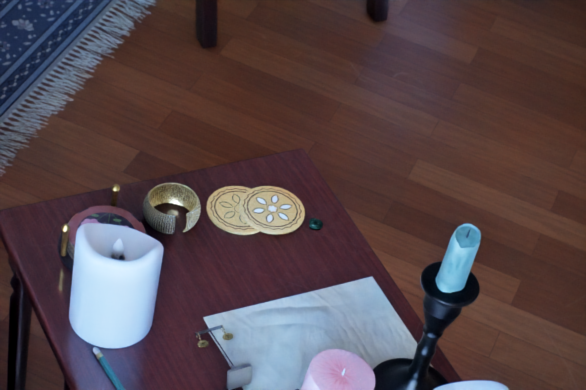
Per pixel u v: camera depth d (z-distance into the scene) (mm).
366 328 1570
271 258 1624
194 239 1626
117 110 2650
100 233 1463
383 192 2608
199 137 2634
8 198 2440
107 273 1412
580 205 2672
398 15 3017
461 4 3085
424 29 2996
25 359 1757
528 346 2390
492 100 2859
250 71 2798
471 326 2402
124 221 1591
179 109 2681
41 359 2202
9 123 2576
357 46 2914
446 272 1366
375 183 2622
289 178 1726
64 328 1501
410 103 2808
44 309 1515
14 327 1708
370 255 1654
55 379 2179
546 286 2501
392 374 1503
